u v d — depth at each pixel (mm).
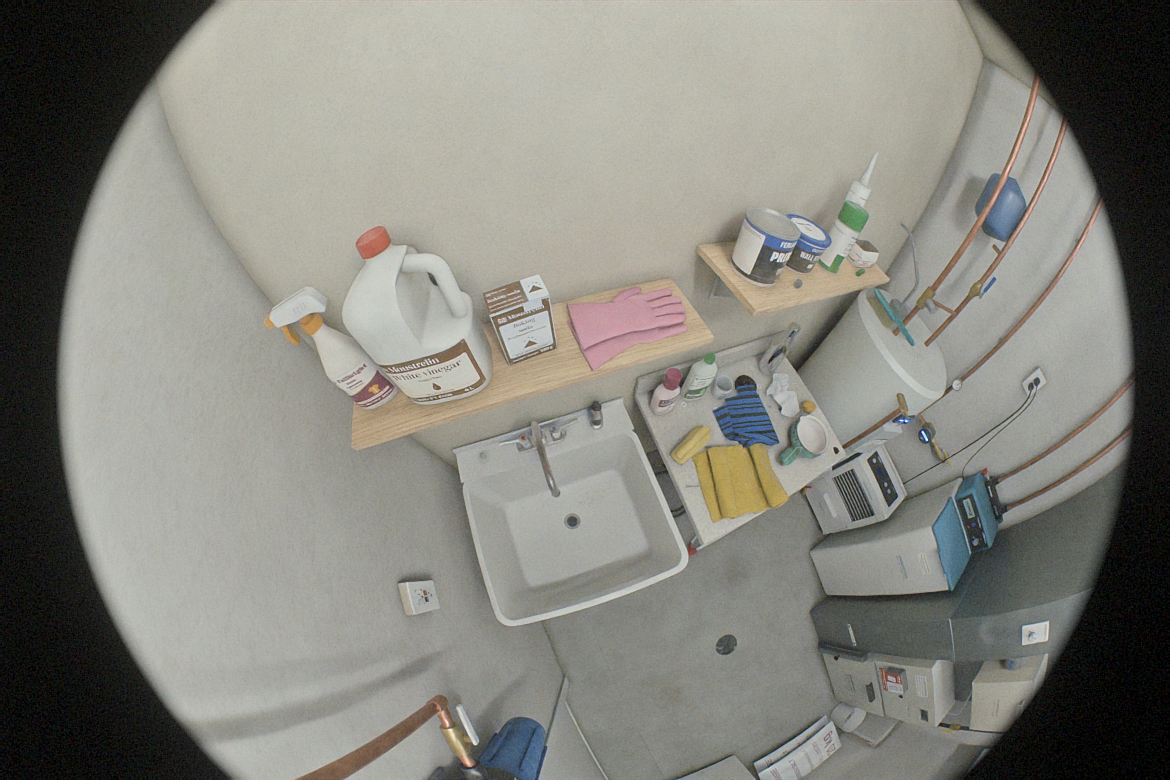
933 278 736
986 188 256
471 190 345
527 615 716
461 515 956
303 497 303
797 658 1077
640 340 534
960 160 353
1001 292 403
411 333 327
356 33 101
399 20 114
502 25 169
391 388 460
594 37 209
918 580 635
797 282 509
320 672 157
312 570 256
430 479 820
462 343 385
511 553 1023
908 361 700
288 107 124
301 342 384
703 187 455
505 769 212
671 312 555
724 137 372
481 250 432
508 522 1128
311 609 214
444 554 709
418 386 414
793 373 1075
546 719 658
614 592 738
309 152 188
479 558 780
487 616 768
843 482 1298
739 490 815
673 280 644
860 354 835
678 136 361
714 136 369
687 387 954
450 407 468
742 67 260
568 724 889
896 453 1133
